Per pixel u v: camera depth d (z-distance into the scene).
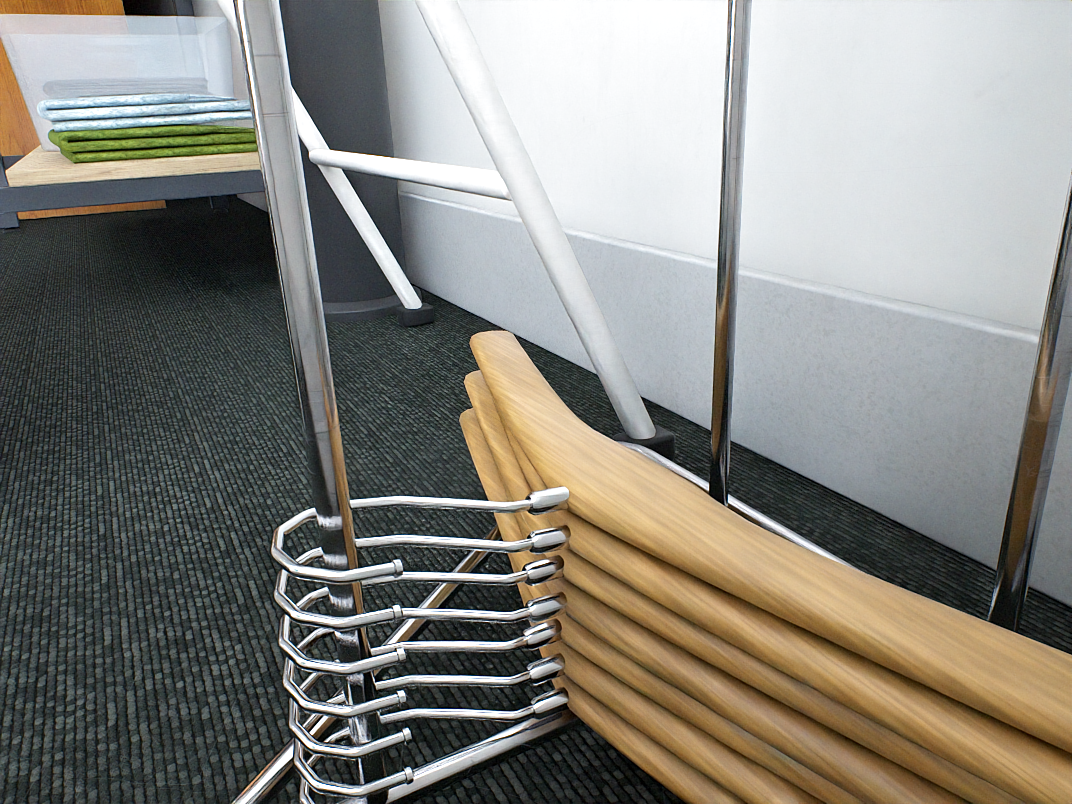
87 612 0.427
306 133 0.828
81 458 0.621
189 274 1.313
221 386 0.769
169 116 1.117
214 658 0.386
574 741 0.327
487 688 0.358
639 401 0.544
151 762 0.327
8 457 0.629
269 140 0.188
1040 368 0.248
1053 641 0.373
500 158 0.447
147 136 1.104
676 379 0.642
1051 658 0.182
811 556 0.223
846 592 0.205
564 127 0.744
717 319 0.377
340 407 0.702
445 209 0.999
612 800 0.299
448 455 0.597
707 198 0.589
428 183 0.564
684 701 0.246
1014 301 0.404
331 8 0.882
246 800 0.264
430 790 0.270
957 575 0.425
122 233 1.804
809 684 0.204
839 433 0.502
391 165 0.621
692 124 0.587
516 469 0.342
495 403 0.402
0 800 0.312
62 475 0.593
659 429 0.570
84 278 1.316
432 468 0.576
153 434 0.661
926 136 0.427
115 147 1.083
